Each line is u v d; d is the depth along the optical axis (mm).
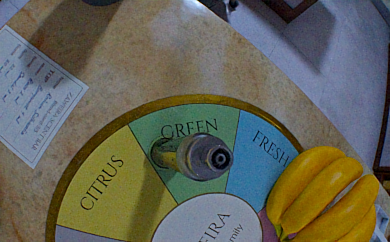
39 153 174
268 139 246
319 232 169
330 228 165
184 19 242
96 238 176
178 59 231
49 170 175
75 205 176
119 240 182
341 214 168
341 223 163
